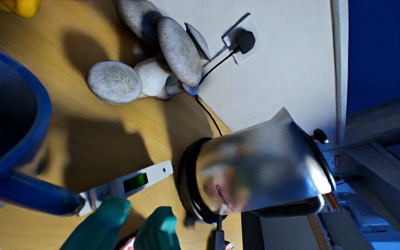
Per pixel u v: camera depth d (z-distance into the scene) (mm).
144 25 134
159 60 158
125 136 144
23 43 99
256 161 134
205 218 168
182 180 171
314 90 347
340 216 723
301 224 459
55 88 108
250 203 140
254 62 303
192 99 324
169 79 228
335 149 549
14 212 66
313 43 263
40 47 109
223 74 331
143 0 131
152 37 142
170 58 123
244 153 146
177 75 137
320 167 108
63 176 91
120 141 137
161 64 160
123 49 199
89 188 100
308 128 464
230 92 371
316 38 256
